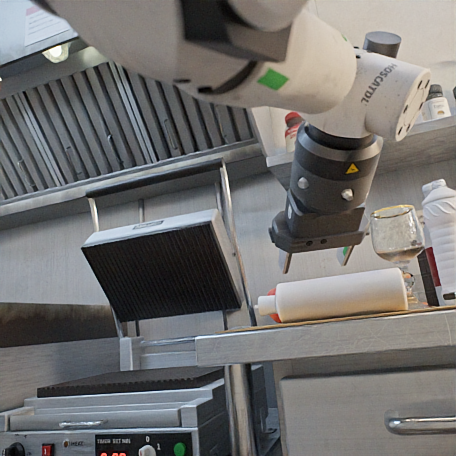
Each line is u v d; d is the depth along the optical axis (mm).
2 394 901
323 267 1286
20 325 981
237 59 183
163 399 753
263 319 1312
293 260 1322
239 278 1076
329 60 258
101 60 1308
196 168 1062
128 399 776
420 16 1362
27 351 986
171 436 658
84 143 1461
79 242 1615
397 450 465
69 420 728
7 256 1723
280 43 166
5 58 1151
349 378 498
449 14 1331
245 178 1440
